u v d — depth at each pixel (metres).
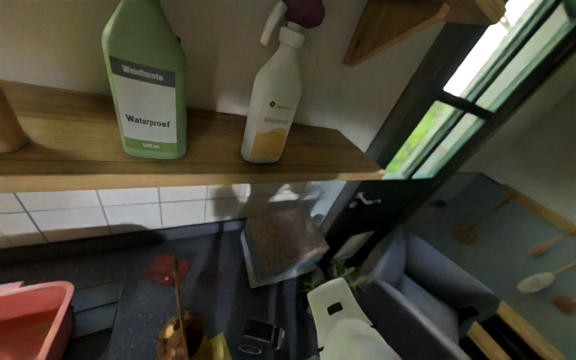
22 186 0.208
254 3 0.387
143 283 0.572
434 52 0.637
